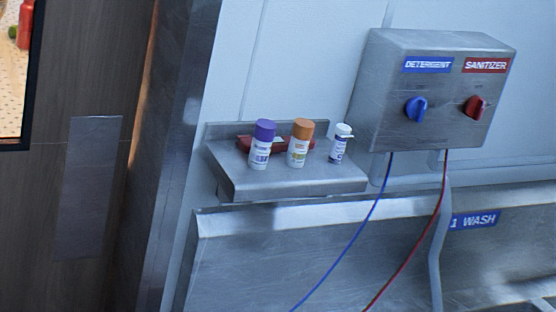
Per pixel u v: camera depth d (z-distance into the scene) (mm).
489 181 1557
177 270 1309
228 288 1297
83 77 1256
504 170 1562
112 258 1467
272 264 1317
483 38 1312
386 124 1224
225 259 1266
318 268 1370
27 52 2575
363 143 1255
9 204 1300
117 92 1294
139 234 1299
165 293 1320
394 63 1184
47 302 1421
